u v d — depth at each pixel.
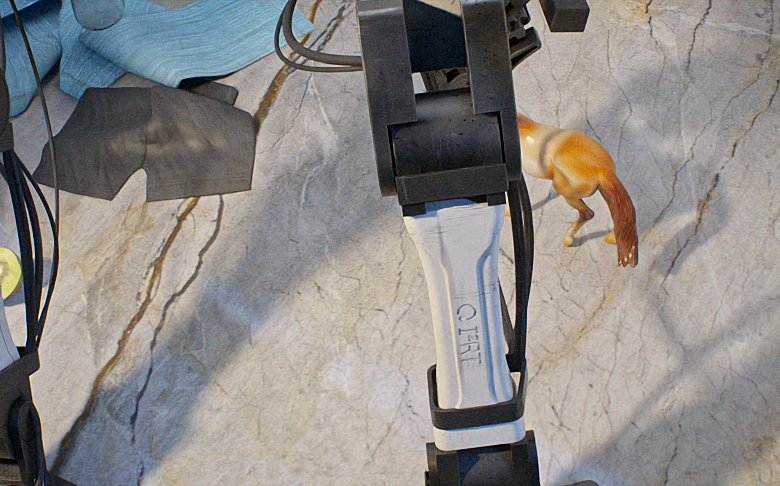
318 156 1.277
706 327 1.083
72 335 1.161
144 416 1.092
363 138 1.286
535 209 1.196
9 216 1.275
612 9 1.376
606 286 1.126
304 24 1.414
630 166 1.218
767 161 1.202
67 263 1.222
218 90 1.357
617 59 1.321
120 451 1.070
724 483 0.981
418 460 1.032
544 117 1.276
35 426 0.966
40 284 0.977
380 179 0.747
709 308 1.096
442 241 0.772
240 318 1.152
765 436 1.004
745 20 1.341
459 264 0.781
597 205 1.190
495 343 0.814
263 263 1.192
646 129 1.249
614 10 1.374
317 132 1.300
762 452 0.995
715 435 1.012
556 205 1.196
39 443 0.967
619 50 1.330
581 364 1.075
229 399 1.094
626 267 1.138
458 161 0.742
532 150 1.093
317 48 1.388
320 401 1.082
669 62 1.309
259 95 1.348
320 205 1.232
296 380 1.099
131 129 1.313
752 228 1.150
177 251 1.215
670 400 1.040
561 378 1.068
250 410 1.084
